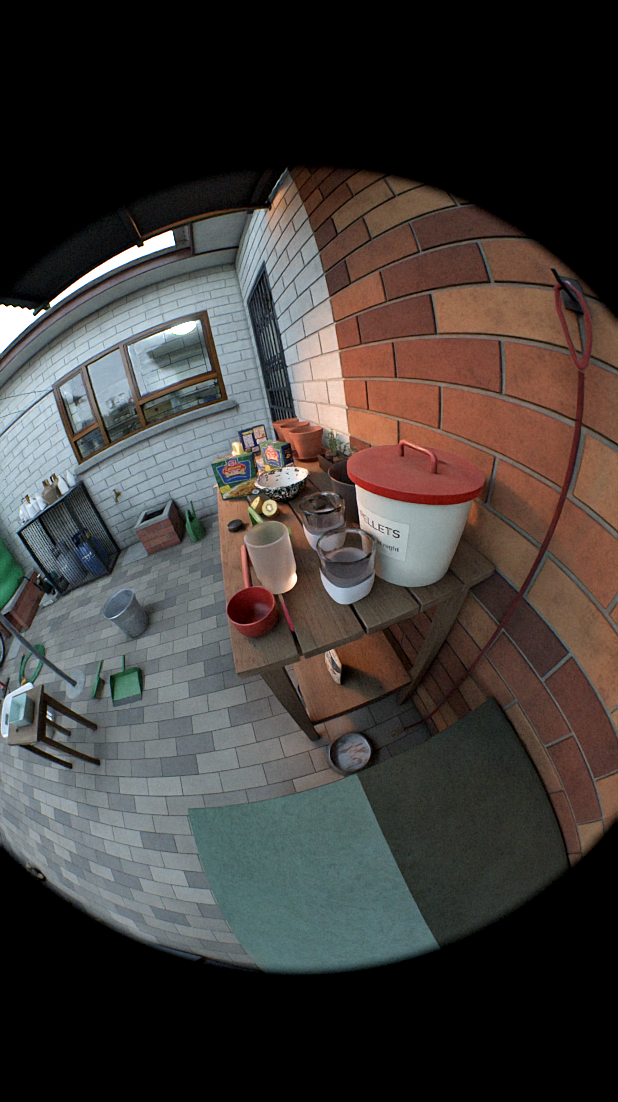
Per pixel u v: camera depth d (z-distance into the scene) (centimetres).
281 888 15.8
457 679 60.8
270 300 84.1
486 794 21.8
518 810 17.3
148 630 153.8
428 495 26.6
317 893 13.5
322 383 83.6
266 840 23.5
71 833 37.5
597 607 17.9
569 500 20.3
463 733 32.9
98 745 90.5
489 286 11.3
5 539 169.0
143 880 30.8
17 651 148.2
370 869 14.1
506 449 28.7
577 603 21.8
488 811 18.8
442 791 22.9
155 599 176.4
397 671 82.1
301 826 23.0
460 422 35.8
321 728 96.9
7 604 150.8
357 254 25.5
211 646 138.5
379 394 55.5
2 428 99.5
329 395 83.0
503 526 35.4
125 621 138.5
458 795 22.2
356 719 97.2
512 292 8.7
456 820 18.3
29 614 180.4
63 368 107.2
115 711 108.5
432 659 67.9
